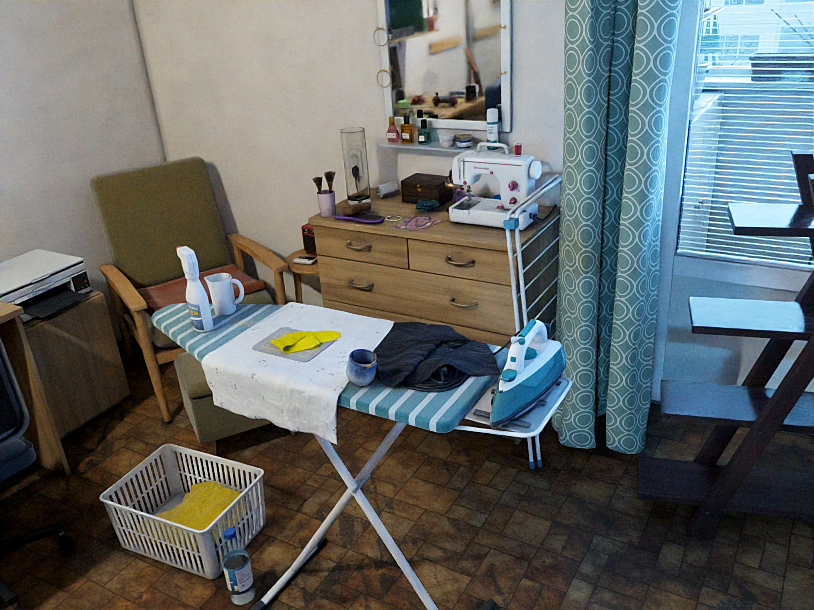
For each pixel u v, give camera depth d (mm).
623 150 2460
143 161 3799
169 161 3588
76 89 3409
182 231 3589
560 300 2666
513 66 2777
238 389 1811
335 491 2753
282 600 2303
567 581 2297
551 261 2801
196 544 2384
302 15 3145
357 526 2577
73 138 3437
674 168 2711
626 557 2370
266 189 3651
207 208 3643
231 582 2255
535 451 2892
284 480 2831
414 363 1724
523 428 1530
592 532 2479
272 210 3688
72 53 3363
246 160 3639
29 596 2390
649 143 2259
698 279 2869
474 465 2838
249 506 2492
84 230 3567
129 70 3638
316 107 3301
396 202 3080
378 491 2737
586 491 2664
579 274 2480
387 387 1677
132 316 3477
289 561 2449
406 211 2964
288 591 2334
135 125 3721
